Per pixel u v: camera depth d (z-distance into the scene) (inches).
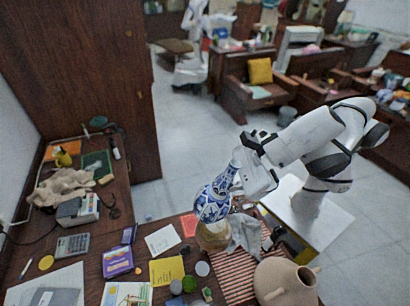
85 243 37.49
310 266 60.27
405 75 110.96
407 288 55.62
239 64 115.08
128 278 33.45
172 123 119.08
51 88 52.41
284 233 31.06
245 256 35.06
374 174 85.05
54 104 55.25
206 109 129.30
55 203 40.28
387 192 78.33
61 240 37.95
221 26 258.36
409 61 108.25
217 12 243.08
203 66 144.95
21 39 44.39
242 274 33.03
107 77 54.53
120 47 50.67
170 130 114.01
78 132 62.79
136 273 33.54
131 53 52.29
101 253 36.62
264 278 28.10
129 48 51.39
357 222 69.82
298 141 19.00
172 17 238.23
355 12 133.95
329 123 17.67
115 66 53.28
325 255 62.37
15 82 49.33
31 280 33.82
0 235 36.32
